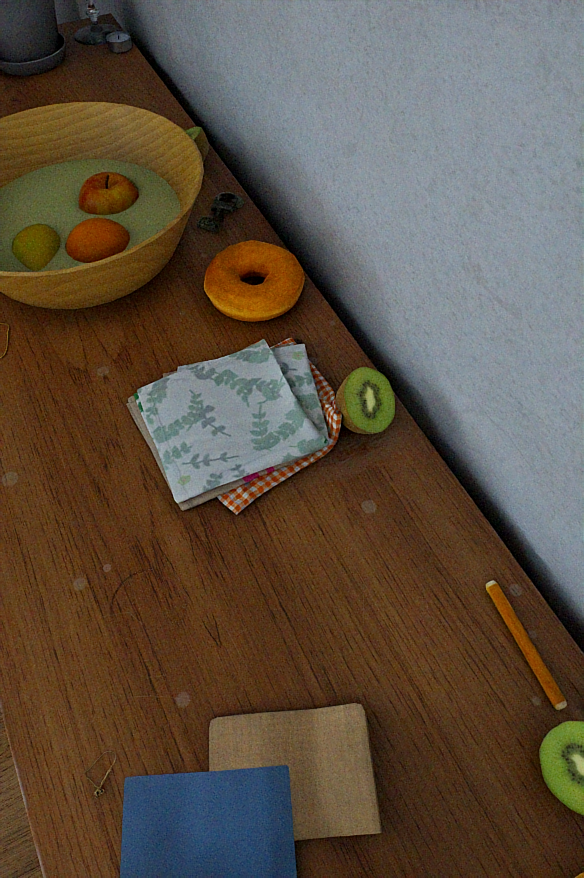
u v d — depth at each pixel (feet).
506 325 1.334
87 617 1.453
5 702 1.344
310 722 1.320
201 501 1.600
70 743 1.302
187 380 1.800
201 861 1.184
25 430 1.740
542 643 1.435
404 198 1.503
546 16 0.930
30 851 3.309
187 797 1.248
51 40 2.792
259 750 1.278
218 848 1.189
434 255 1.482
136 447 1.715
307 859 1.194
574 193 1.023
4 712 1.333
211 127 2.651
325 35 1.530
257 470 1.594
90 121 2.121
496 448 1.566
